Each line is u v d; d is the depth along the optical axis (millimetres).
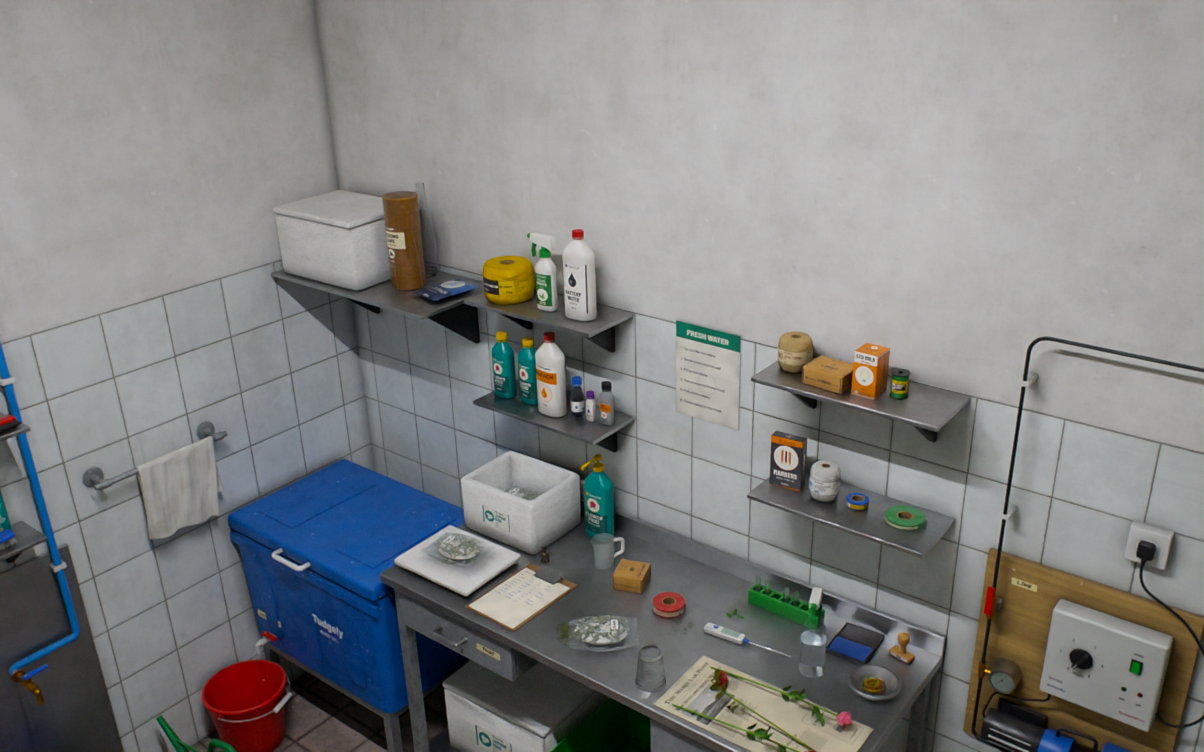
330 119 3585
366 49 3362
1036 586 2544
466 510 3369
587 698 3349
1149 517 2341
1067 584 2494
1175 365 2149
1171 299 2166
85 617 3287
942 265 2440
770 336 2795
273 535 3479
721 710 2610
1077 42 2111
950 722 2858
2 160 2802
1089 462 2382
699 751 2588
